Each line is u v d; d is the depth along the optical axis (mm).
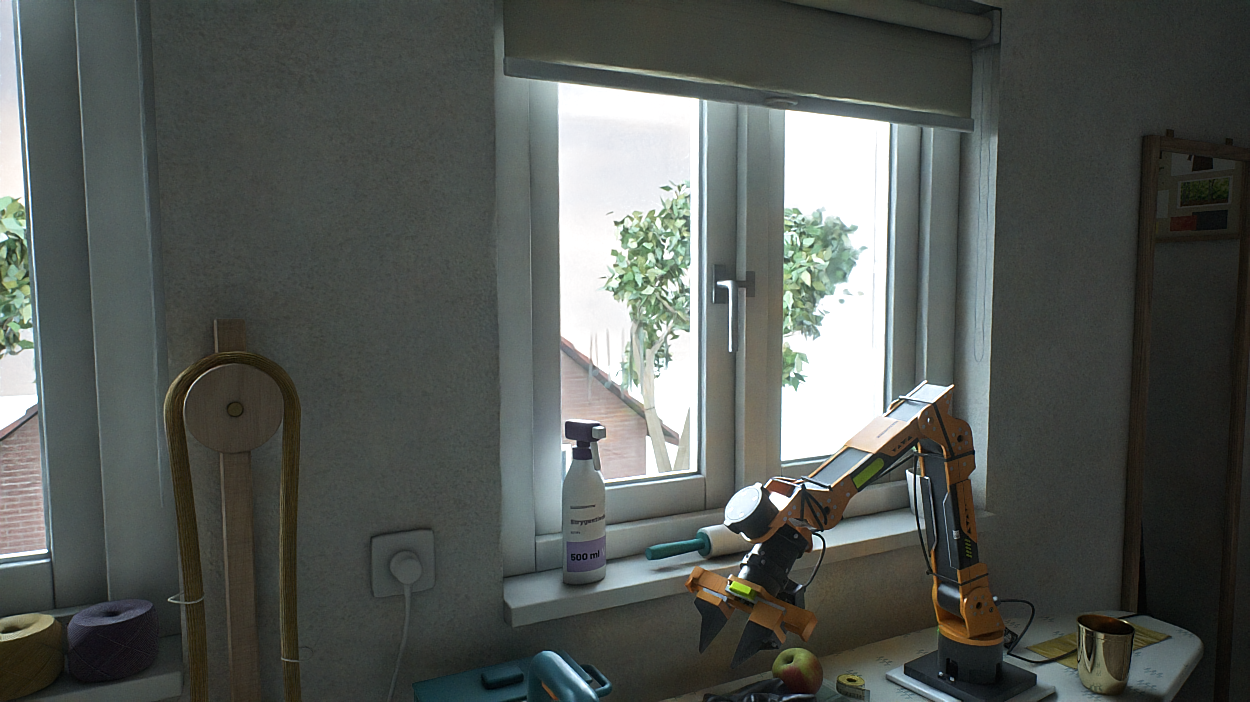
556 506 1304
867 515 1573
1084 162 1670
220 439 829
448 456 1097
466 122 1076
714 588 1095
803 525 1504
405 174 1044
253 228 967
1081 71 1645
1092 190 1688
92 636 903
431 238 1065
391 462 1062
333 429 1026
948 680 1222
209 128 939
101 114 960
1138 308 1774
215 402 825
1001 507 1627
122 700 913
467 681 1033
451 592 1112
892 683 1274
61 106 968
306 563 1022
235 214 958
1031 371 1640
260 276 975
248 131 958
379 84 1022
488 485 1126
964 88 1551
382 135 1028
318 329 1009
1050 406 1675
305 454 1012
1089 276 1704
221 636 983
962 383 1642
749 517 1056
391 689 1046
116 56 963
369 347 1039
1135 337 1783
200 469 960
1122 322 1768
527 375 1231
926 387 1206
